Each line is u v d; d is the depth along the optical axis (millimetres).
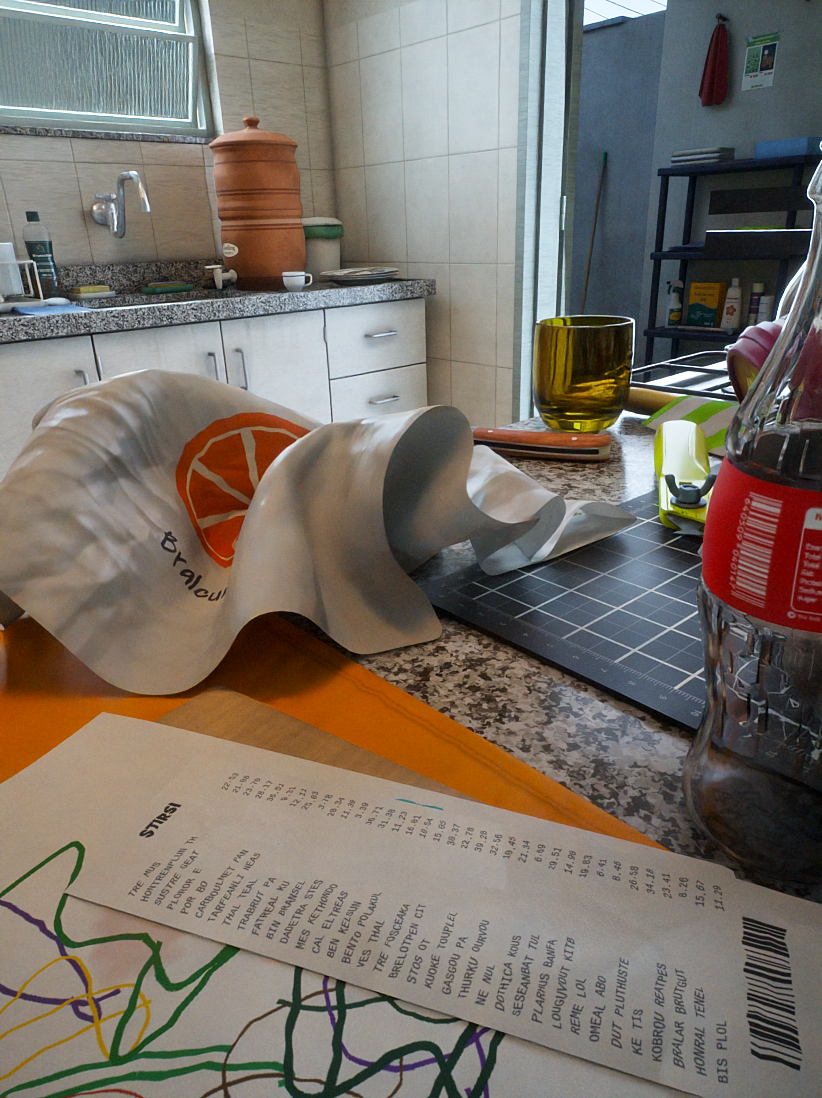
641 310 4448
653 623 324
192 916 192
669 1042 159
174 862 207
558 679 293
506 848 209
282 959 180
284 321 2142
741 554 174
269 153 2143
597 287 4618
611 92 4229
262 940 184
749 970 174
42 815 226
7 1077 158
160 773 243
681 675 287
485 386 2471
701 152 3715
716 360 4203
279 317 2128
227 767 244
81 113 2246
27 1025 168
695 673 288
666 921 186
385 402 2423
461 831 215
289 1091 153
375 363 2395
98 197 2165
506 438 566
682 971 173
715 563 183
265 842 213
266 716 270
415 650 317
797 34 3525
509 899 193
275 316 2119
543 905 191
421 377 2540
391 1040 162
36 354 1743
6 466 1762
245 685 295
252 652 318
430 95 2311
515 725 267
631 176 4273
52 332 1723
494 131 2178
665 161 4113
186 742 258
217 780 238
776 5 3556
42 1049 163
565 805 229
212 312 1960
